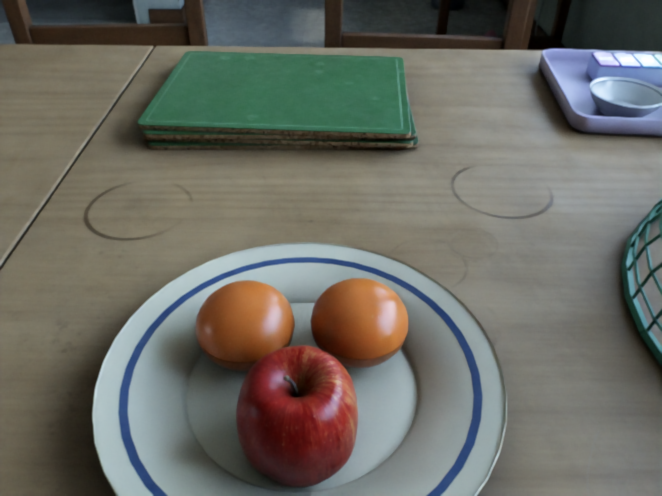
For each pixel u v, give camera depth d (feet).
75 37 4.059
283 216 1.728
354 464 1.081
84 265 1.548
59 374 1.264
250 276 1.439
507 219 1.723
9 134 2.116
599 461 1.111
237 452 1.099
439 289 1.382
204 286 1.400
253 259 1.472
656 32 6.109
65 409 1.194
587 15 7.800
